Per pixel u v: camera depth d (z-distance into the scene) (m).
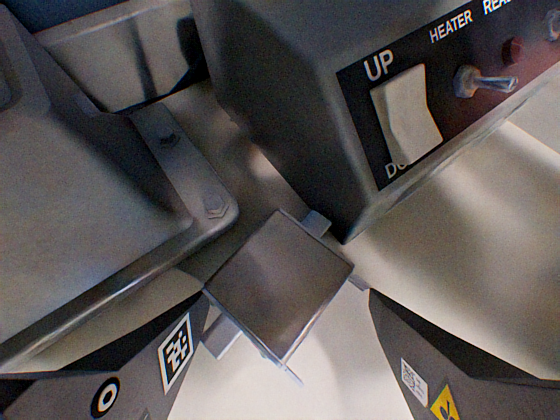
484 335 0.121
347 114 0.085
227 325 0.109
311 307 0.100
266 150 0.155
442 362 0.070
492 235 0.142
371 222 0.134
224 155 0.169
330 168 0.104
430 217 0.148
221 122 0.182
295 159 0.127
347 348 0.119
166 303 0.129
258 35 0.094
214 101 0.191
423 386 0.079
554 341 0.119
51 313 0.116
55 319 0.115
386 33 0.086
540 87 0.139
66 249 0.108
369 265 0.136
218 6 0.107
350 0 0.093
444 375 0.070
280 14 0.090
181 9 0.176
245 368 0.116
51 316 0.116
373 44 0.084
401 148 0.086
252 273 0.106
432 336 0.078
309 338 0.121
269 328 0.097
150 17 0.169
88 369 0.066
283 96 0.103
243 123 0.163
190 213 0.137
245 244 0.111
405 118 0.085
